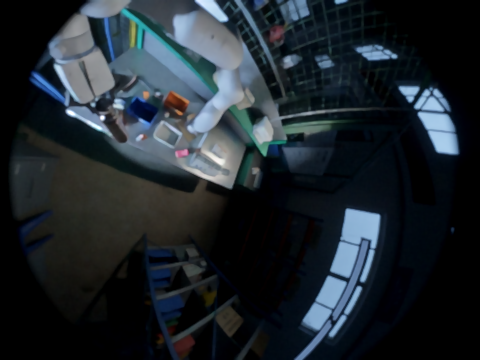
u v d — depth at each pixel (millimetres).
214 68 405
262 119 714
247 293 1891
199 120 426
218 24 83
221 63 165
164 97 519
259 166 1467
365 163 623
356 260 580
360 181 1446
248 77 465
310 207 2077
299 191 2407
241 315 1603
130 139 425
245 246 2207
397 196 756
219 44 116
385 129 279
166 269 751
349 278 532
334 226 1555
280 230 2324
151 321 300
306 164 1196
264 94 545
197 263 1095
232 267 2184
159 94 472
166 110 525
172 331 326
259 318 1378
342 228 1412
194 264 986
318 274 1313
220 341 271
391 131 259
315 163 1078
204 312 474
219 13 164
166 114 532
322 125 579
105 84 96
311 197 2147
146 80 398
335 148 2067
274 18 3086
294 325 900
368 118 326
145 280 576
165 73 468
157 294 571
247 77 466
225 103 361
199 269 1058
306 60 4086
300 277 1435
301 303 1155
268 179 1822
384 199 962
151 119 492
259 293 1433
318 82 3022
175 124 622
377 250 775
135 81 353
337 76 2394
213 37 100
